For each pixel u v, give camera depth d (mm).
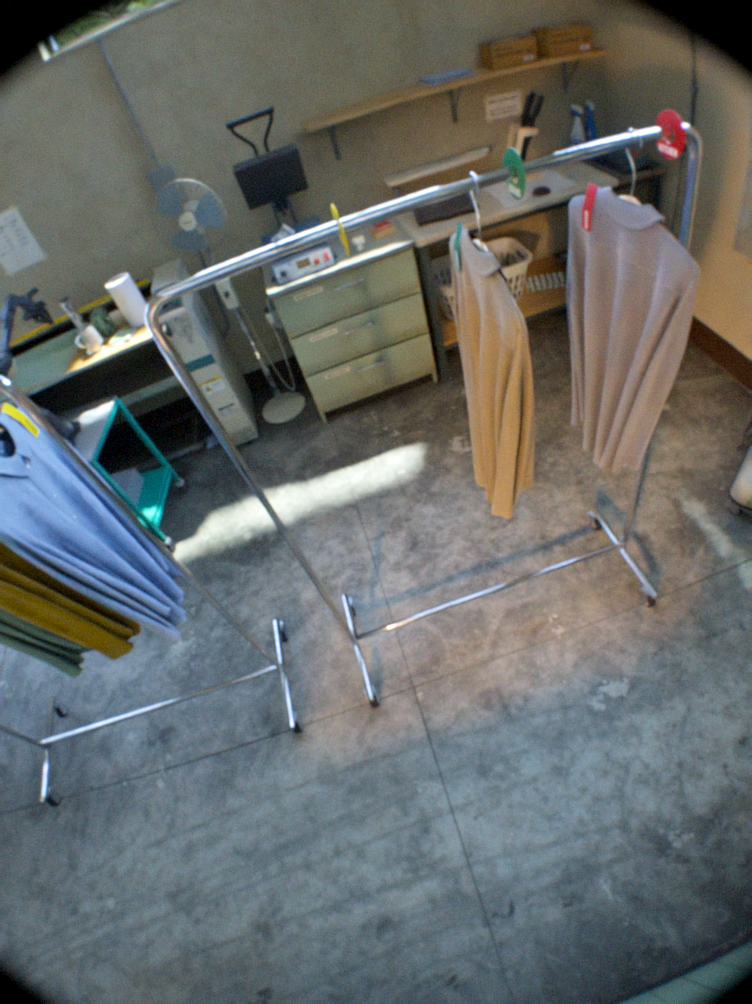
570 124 2654
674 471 2281
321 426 3088
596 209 1061
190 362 2633
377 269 2463
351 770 1838
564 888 1456
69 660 1457
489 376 1139
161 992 1490
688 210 994
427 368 2967
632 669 1810
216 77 2140
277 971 1482
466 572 2228
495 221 2391
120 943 1615
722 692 1677
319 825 1744
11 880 1826
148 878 1746
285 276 2389
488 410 1229
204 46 2026
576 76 2459
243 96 2231
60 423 2279
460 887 1528
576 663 1876
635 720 1703
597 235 1097
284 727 1998
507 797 1660
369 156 2579
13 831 1961
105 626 1381
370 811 1736
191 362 2635
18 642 1251
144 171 2360
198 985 1491
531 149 2724
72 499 1219
